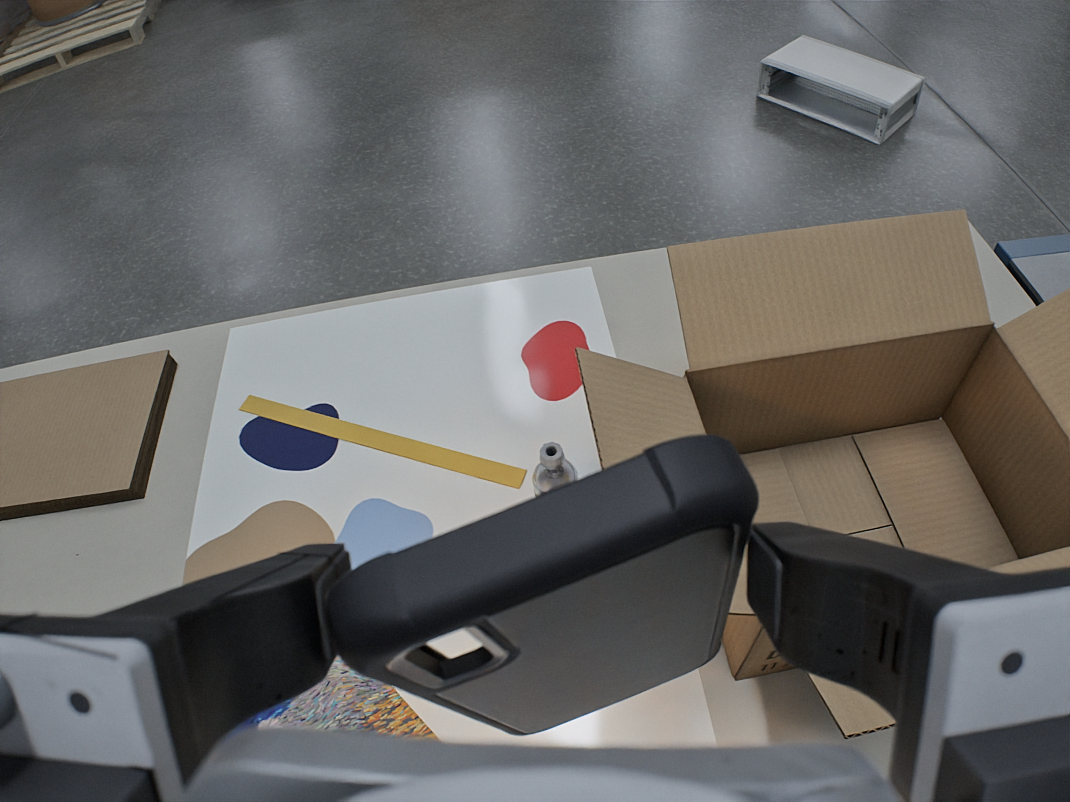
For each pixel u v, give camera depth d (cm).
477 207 221.8
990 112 238.0
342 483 66.9
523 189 225.6
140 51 354.7
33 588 62.4
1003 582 6.8
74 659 6.3
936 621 6.5
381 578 11.0
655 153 232.4
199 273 216.1
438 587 10.9
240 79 307.5
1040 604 6.2
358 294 201.1
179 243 228.1
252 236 225.2
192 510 66.6
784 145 230.1
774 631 12.0
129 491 66.5
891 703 10.1
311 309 83.0
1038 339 51.0
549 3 324.9
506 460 66.9
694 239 202.6
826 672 11.2
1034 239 80.6
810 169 220.4
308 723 52.9
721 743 49.4
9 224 254.2
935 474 60.6
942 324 53.7
